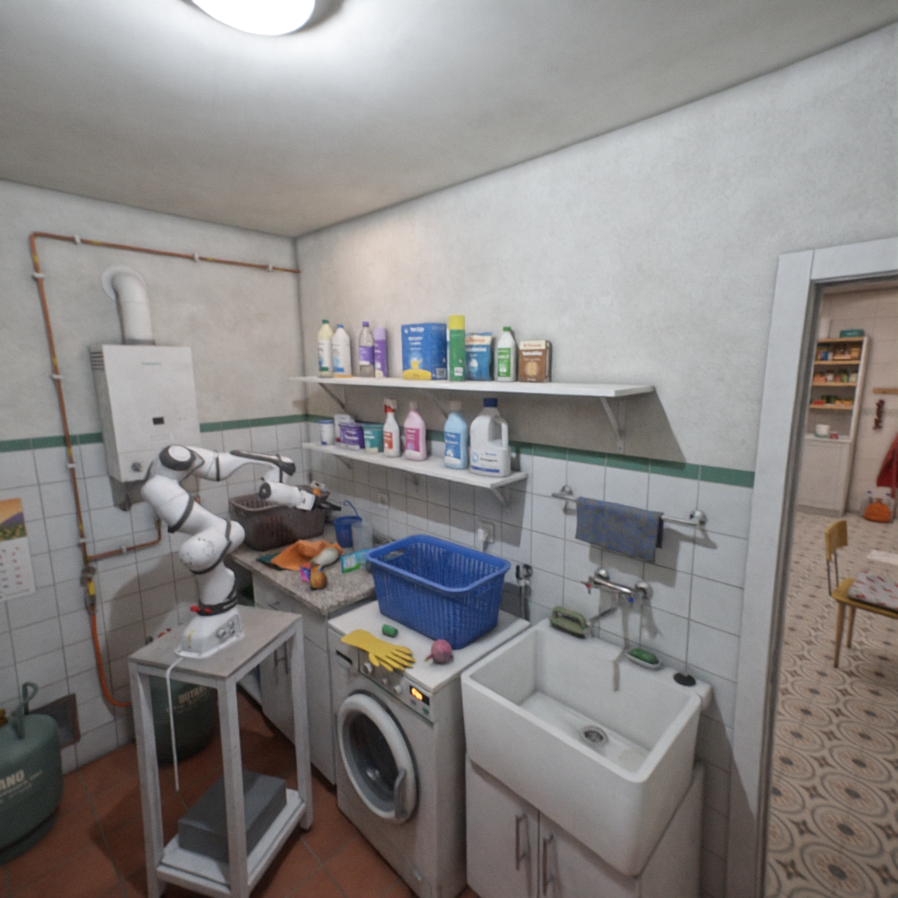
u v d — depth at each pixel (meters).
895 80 1.148
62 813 2.206
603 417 1.704
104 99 1.386
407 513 2.503
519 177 1.805
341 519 2.722
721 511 1.489
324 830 2.068
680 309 1.491
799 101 1.255
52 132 1.595
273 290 2.808
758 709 1.491
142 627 2.536
